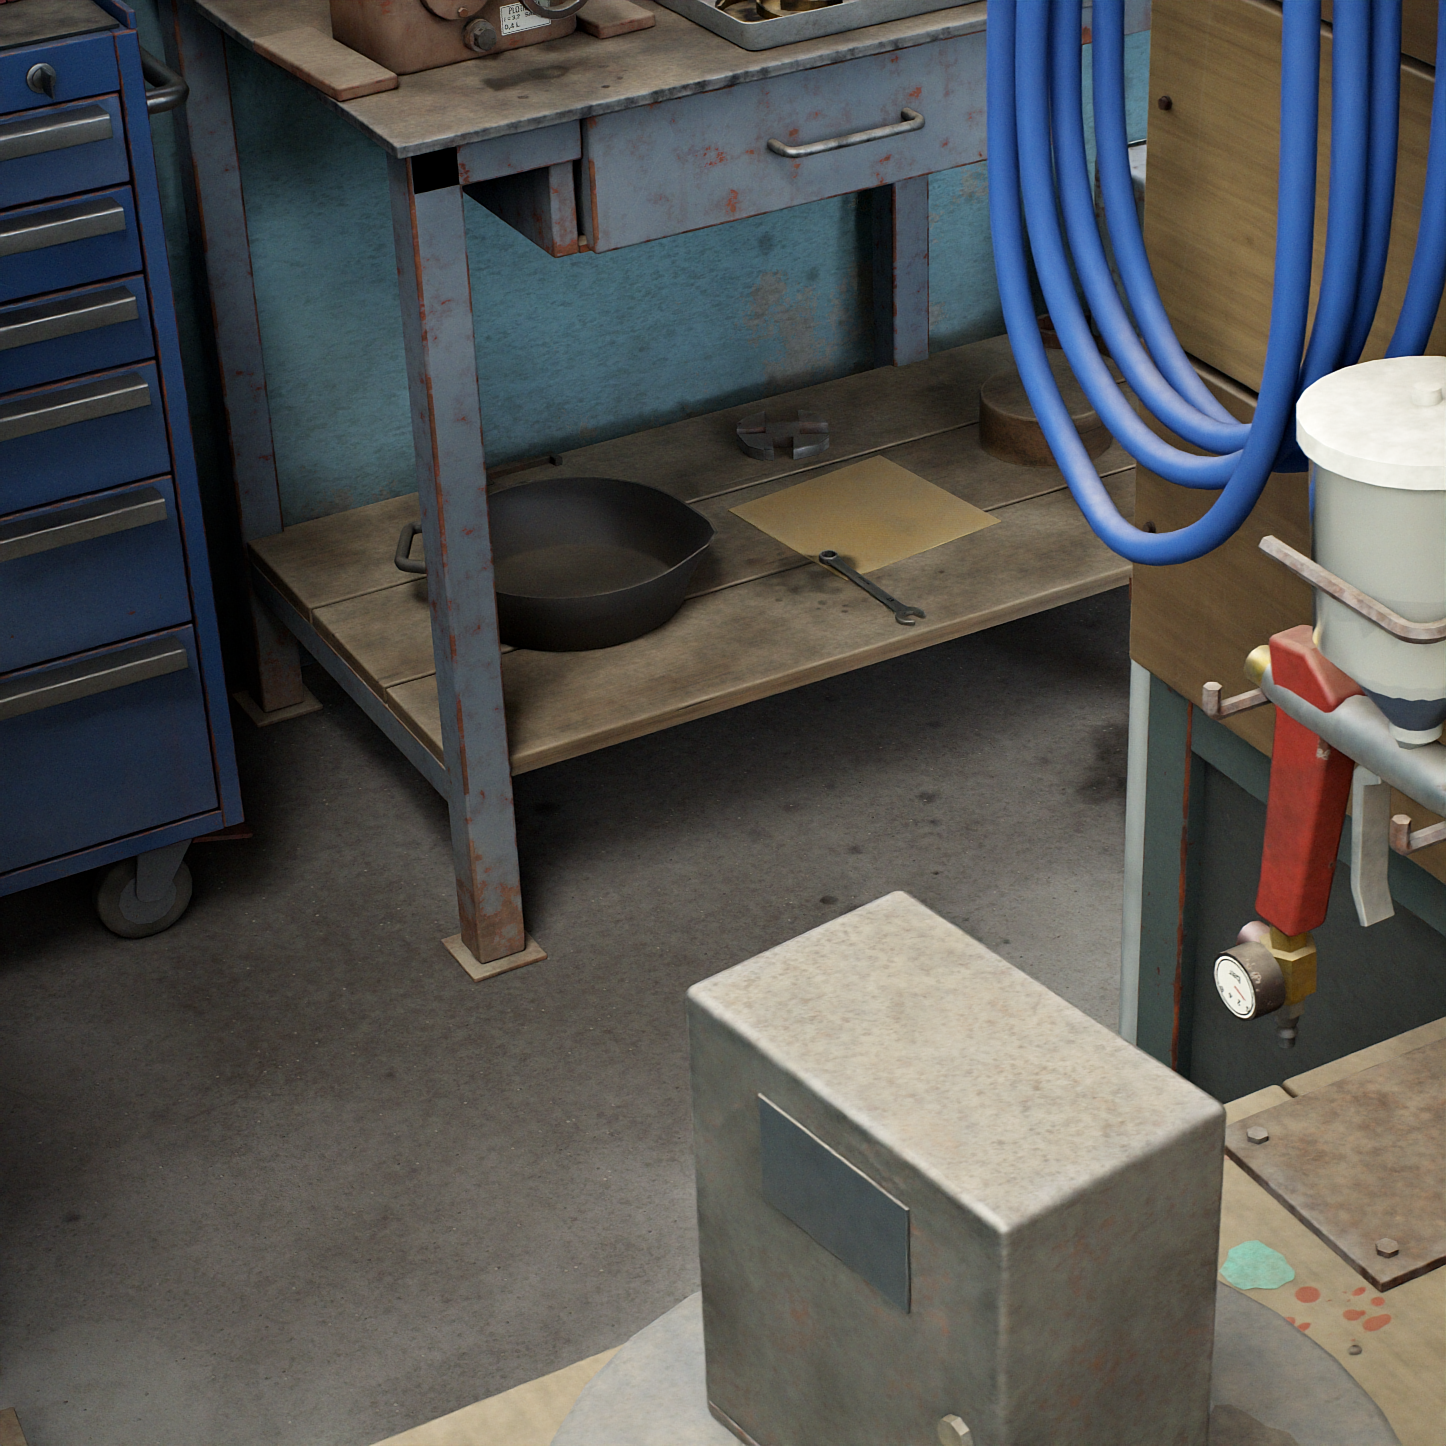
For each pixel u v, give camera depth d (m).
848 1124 1.036
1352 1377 1.209
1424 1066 1.442
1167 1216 1.033
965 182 3.766
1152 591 1.730
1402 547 1.214
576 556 3.327
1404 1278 1.322
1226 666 1.685
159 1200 2.785
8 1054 2.980
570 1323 2.627
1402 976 1.671
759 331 3.713
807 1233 1.084
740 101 2.765
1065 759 3.371
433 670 3.136
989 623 3.211
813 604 3.226
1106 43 1.482
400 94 2.710
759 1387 1.154
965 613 3.198
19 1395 2.576
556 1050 2.955
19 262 2.707
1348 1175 1.377
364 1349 2.609
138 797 3.003
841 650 3.141
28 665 2.883
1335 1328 1.302
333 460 3.506
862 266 3.745
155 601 2.919
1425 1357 1.285
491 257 3.491
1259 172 1.537
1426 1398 1.264
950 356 3.743
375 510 3.446
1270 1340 1.224
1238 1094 1.855
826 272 3.723
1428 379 1.245
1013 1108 1.032
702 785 3.352
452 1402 2.550
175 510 2.887
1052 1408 1.037
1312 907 1.417
